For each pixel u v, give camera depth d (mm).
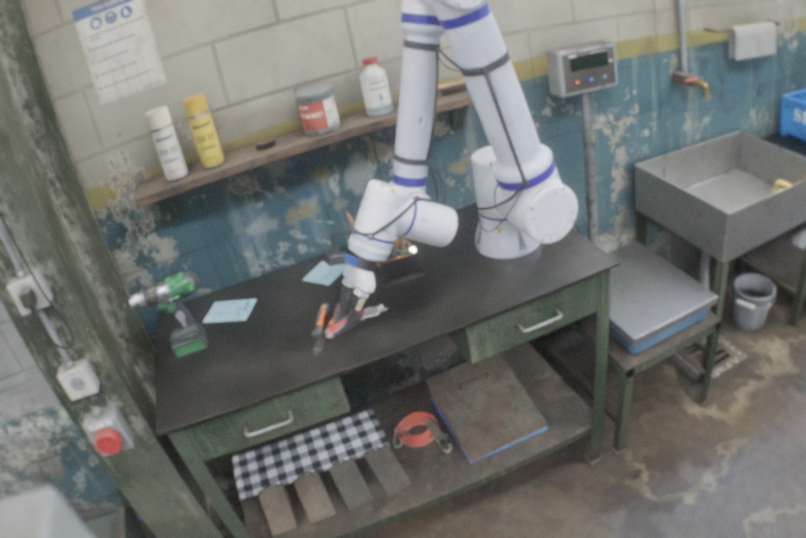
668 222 2086
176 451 1997
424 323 1491
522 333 1565
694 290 1866
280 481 1943
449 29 1198
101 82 1456
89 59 1414
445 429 2025
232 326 1646
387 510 1766
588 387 2114
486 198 1610
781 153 2107
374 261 1379
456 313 1501
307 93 1574
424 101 1377
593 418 1860
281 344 1528
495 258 1690
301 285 1769
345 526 1737
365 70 1614
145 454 1517
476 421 1958
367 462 1877
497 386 2049
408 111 1389
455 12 1158
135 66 1472
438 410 2100
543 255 1654
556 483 1943
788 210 1867
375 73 1602
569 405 1994
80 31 1369
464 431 1935
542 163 1365
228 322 1668
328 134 1608
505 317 1518
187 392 1420
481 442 1898
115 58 1441
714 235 1846
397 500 1794
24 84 1361
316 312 1628
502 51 1227
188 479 2002
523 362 2241
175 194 1525
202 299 1812
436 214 1384
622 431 1931
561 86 1798
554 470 1995
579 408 1971
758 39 2038
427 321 1496
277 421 1425
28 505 455
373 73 1602
